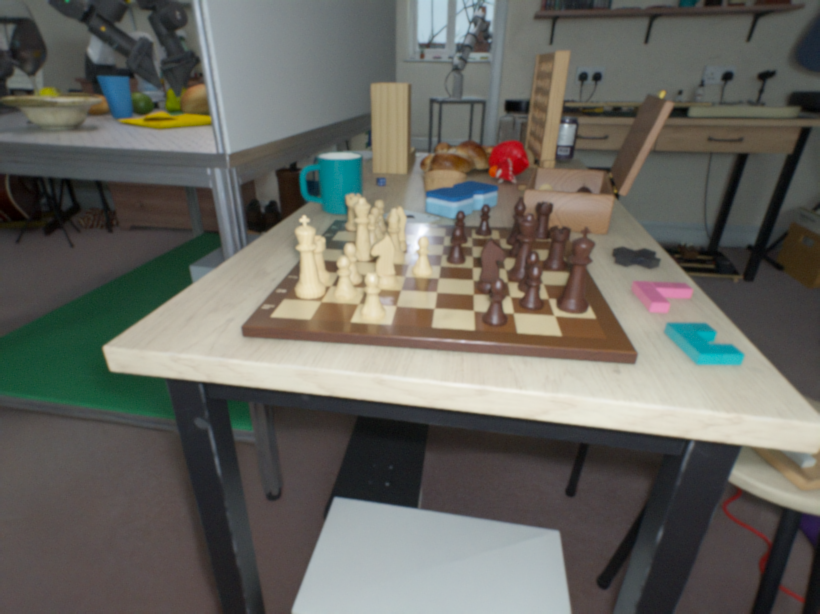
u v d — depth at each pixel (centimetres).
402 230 64.3
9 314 211.0
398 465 120.6
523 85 279.3
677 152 281.2
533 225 53.0
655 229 300.6
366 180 111.6
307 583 73.5
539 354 43.1
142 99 137.3
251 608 66.0
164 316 50.0
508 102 125.1
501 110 287.0
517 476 129.5
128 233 313.0
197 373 44.0
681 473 43.4
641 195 294.6
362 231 60.5
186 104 137.5
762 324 208.9
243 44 83.4
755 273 247.9
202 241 230.2
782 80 258.6
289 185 278.3
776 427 36.4
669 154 282.4
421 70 618.0
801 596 102.0
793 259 256.8
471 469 131.5
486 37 464.0
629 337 46.9
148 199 304.6
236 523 59.2
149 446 138.8
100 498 122.3
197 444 52.5
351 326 45.7
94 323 156.3
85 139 94.4
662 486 46.9
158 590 101.2
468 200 84.8
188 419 51.1
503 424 45.3
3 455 135.7
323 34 117.1
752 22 249.4
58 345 144.0
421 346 44.2
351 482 115.3
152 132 106.1
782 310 221.2
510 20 266.7
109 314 161.9
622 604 55.5
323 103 121.1
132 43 137.2
